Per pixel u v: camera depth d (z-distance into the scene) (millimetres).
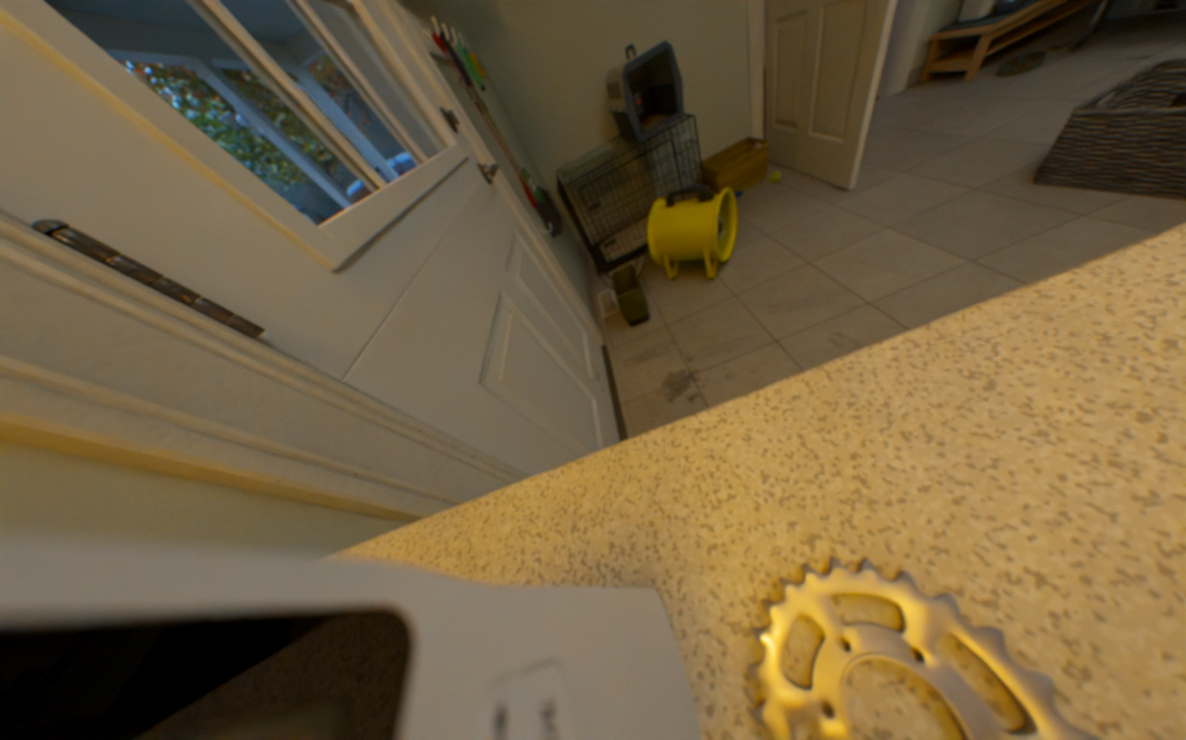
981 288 1030
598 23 1656
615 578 113
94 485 148
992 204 1235
